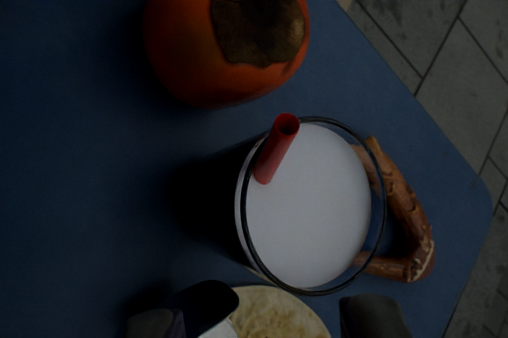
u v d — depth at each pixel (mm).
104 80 240
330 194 191
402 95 347
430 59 1469
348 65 322
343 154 196
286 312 284
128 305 240
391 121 340
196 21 188
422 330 345
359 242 197
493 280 1566
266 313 278
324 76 311
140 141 247
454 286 365
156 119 252
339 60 319
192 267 258
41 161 223
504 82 1659
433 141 362
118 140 241
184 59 198
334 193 192
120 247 239
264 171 163
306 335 291
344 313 101
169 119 256
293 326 286
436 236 358
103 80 239
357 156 198
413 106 353
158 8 200
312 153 188
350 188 197
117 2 245
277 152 146
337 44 318
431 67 1470
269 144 145
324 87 311
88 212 232
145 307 244
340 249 192
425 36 1463
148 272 246
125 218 241
